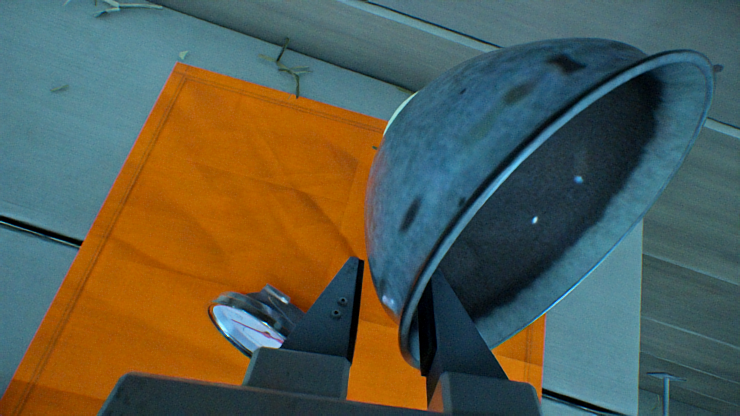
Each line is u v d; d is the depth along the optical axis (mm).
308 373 94
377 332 239
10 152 247
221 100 278
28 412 202
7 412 201
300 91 292
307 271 246
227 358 223
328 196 265
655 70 104
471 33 251
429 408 105
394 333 241
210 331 227
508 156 83
